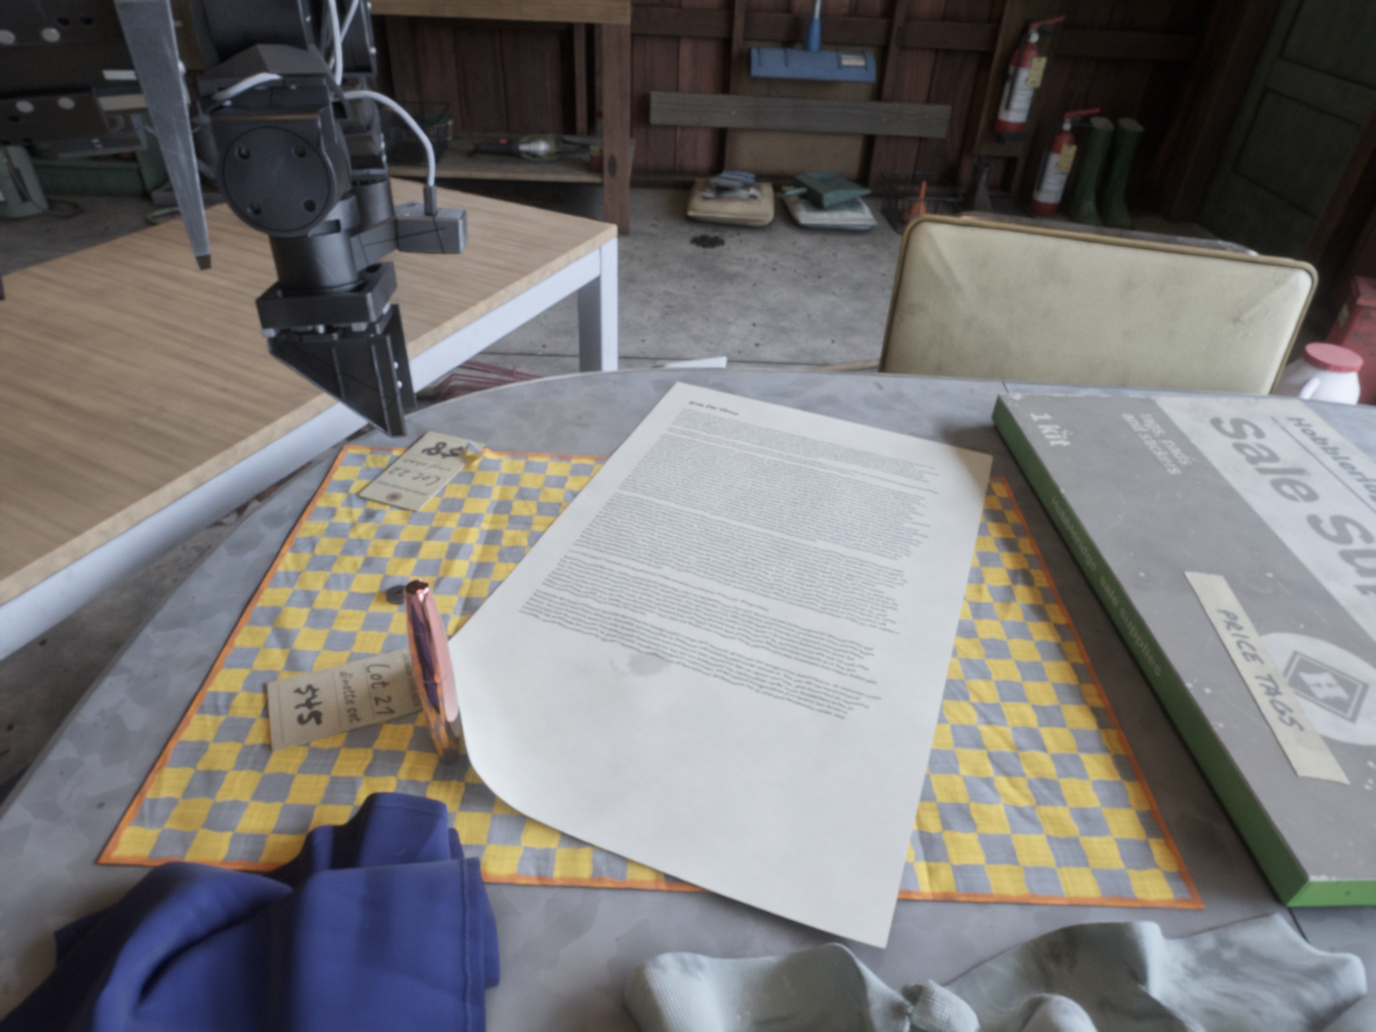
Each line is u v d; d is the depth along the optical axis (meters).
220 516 0.697
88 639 1.531
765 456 0.699
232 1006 0.347
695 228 3.318
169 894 0.360
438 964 0.356
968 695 0.507
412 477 0.653
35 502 0.620
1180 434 0.698
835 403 0.773
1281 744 0.450
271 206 0.478
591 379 0.789
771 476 0.676
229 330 0.845
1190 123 3.509
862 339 2.615
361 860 0.390
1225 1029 0.356
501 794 0.433
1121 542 0.582
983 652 0.535
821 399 0.778
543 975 0.372
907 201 3.699
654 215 3.416
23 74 0.350
